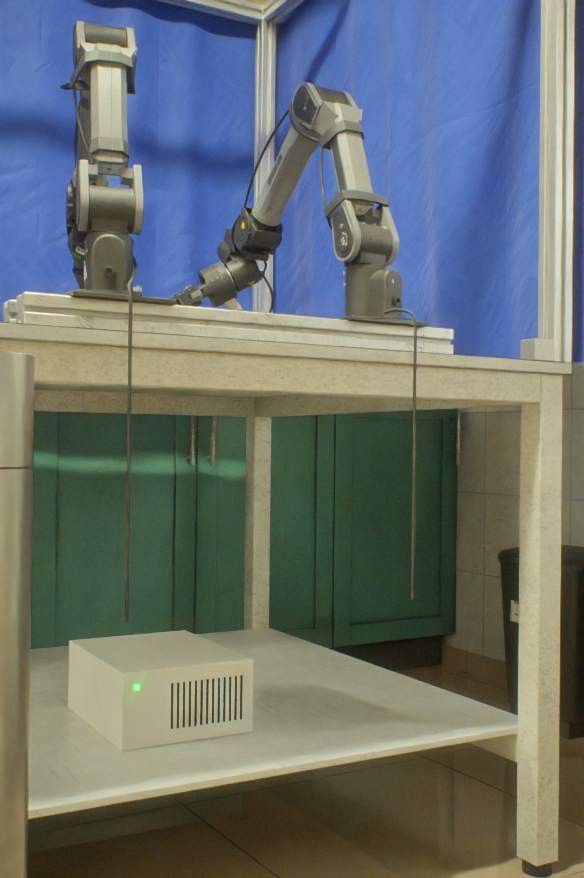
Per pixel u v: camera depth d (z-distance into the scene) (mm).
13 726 438
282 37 2580
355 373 1430
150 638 1757
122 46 1400
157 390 2241
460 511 3139
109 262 1255
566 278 1623
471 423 3100
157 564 2617
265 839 1754
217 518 2709
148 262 2456
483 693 2822
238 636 2401
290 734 1585
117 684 1507
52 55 2323
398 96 2099
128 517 1198
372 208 1529
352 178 1516
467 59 1909
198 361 1308
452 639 3162
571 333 1628
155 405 2374
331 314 2329
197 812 1880
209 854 1685
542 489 1609
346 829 1804
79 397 2282
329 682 1940
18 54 2290
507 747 1666
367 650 3041
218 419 2712
